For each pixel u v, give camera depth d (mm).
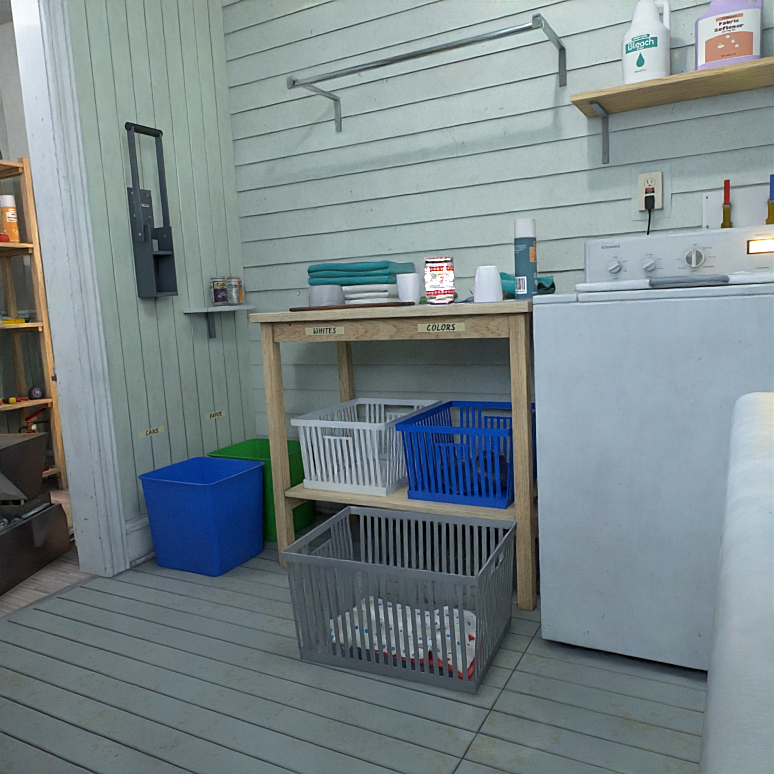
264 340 2247
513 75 2297
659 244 1991
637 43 1936
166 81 2570
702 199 2072
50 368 3474
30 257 3406
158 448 2558
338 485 2261
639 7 1950
